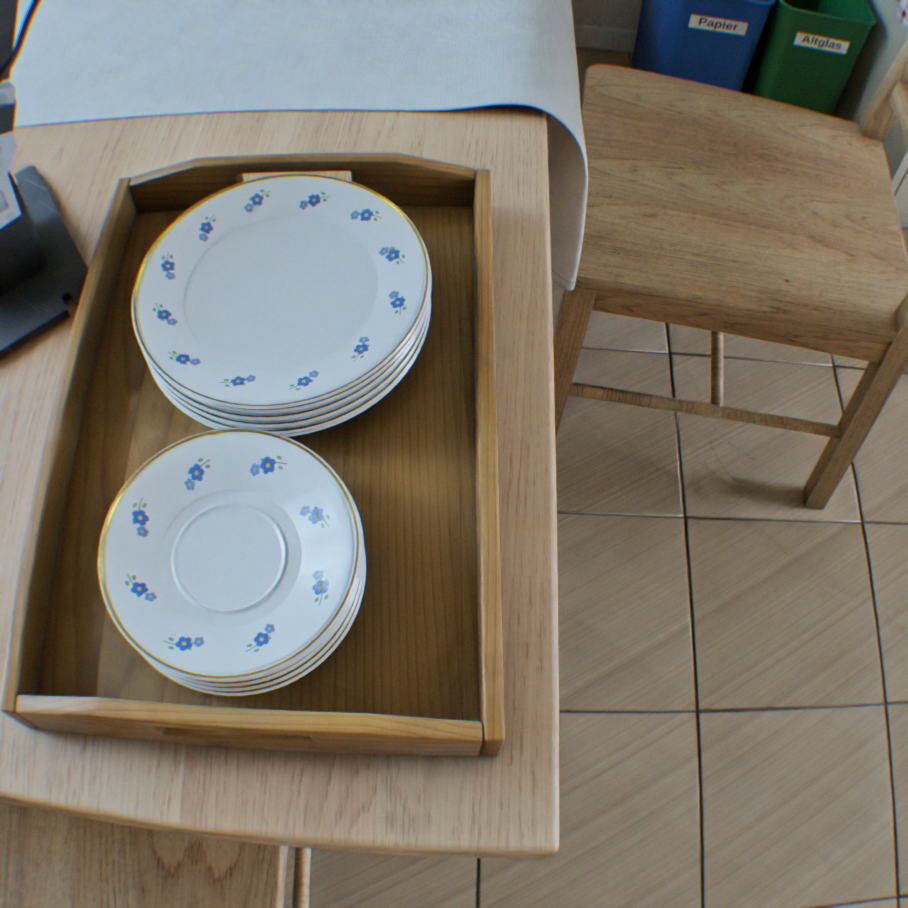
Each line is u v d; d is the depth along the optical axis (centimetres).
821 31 152.6
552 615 53.6
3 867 68.5
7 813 71.0
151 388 57.9
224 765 47.9
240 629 46.4
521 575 54.6
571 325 111.8
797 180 115.0
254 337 55.2
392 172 63.5
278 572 48.2
